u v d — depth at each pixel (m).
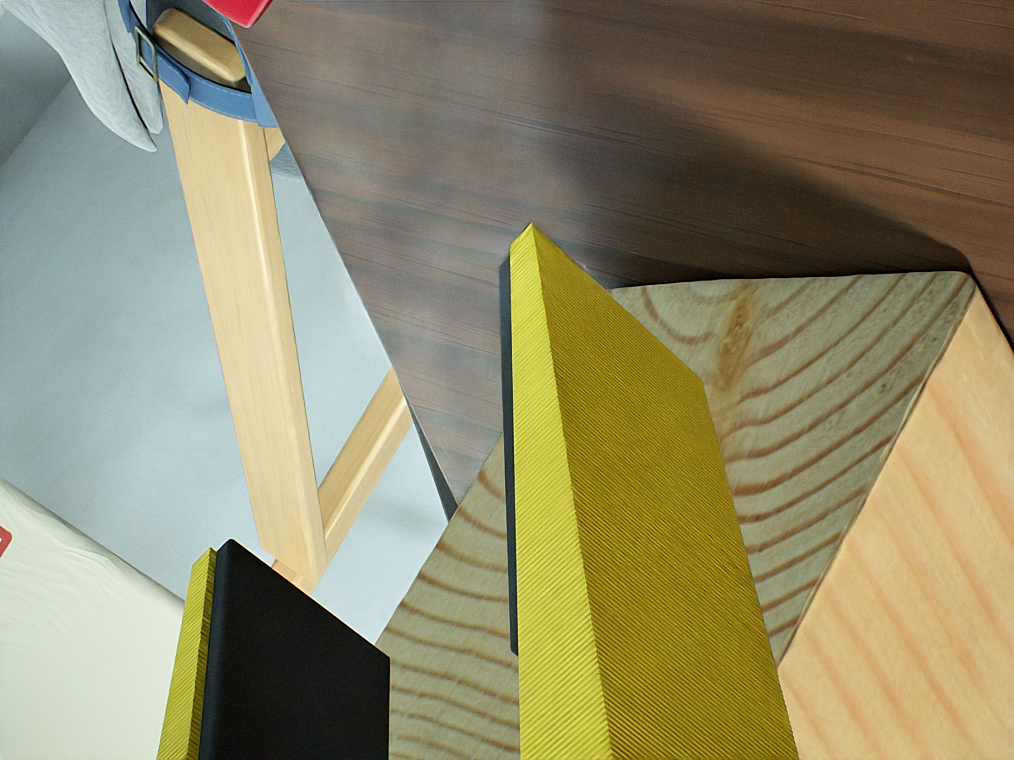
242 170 1.038
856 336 0.340
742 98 0.340
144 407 1.685
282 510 1.282
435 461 0.874
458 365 0.452
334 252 1.711
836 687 0.309
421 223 0.423
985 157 0.317
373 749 0.174
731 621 0.145
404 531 1.507
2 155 1.947
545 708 0.129
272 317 1.125
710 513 0.153
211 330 1.710
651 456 0.151
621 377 0.155
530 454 0.144
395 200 0.423
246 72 0.974
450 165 0.403
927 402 0.323
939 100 0.314
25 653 1.330
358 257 0.447
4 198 1.917
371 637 1.461
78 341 1.763
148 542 1.595
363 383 1.610
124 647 1.325
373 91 0.403
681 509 0.149
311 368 1.641
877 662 0.315
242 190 1.052
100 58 1.297
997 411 0.332
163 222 1.814
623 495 0.143
